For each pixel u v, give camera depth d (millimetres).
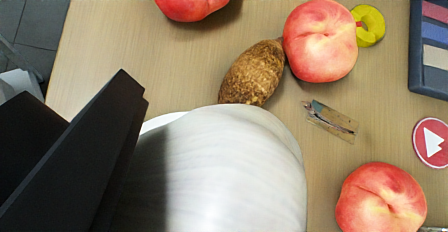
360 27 415
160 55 363
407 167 407
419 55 422
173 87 359
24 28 1185
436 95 427
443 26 466
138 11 368
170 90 357
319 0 346
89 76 340
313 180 374
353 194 324
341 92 407
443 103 441
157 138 55
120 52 353
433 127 426
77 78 337
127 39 358
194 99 361
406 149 412
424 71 437
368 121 407
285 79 393
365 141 400
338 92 406
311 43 330
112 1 363
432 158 415
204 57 374
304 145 380
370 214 305
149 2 373
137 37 361
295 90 393
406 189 309
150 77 355
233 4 398
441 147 422
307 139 383
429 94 428
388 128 412
